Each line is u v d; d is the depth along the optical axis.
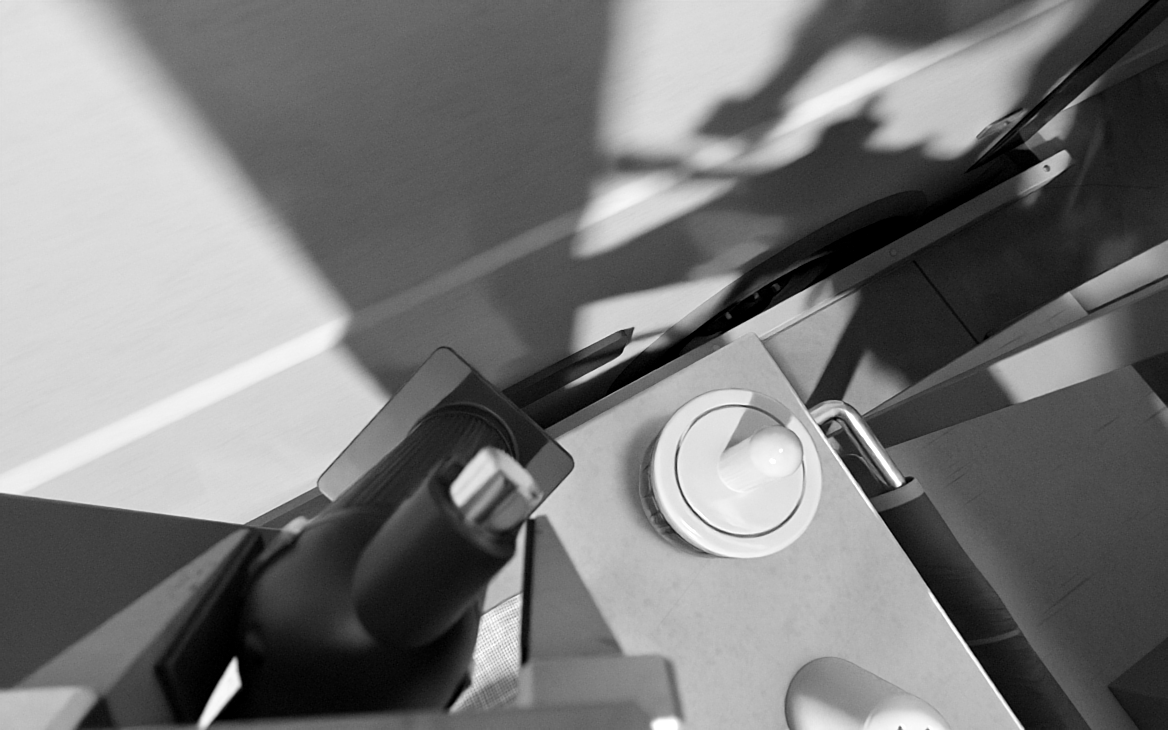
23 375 0.403
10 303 0.347
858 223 1.126
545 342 0.862
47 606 0.262
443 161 0.432
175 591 0.096
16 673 0.232
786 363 1.261
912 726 0.265
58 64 0.254
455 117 0.400
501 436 0.222
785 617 0.352
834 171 0.859
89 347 0.412
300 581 0.093
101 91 0.272
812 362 1.265
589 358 1.006
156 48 0.269
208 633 0.095
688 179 0.636
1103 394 1.025
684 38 0.451
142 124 0.295
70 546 0.293
